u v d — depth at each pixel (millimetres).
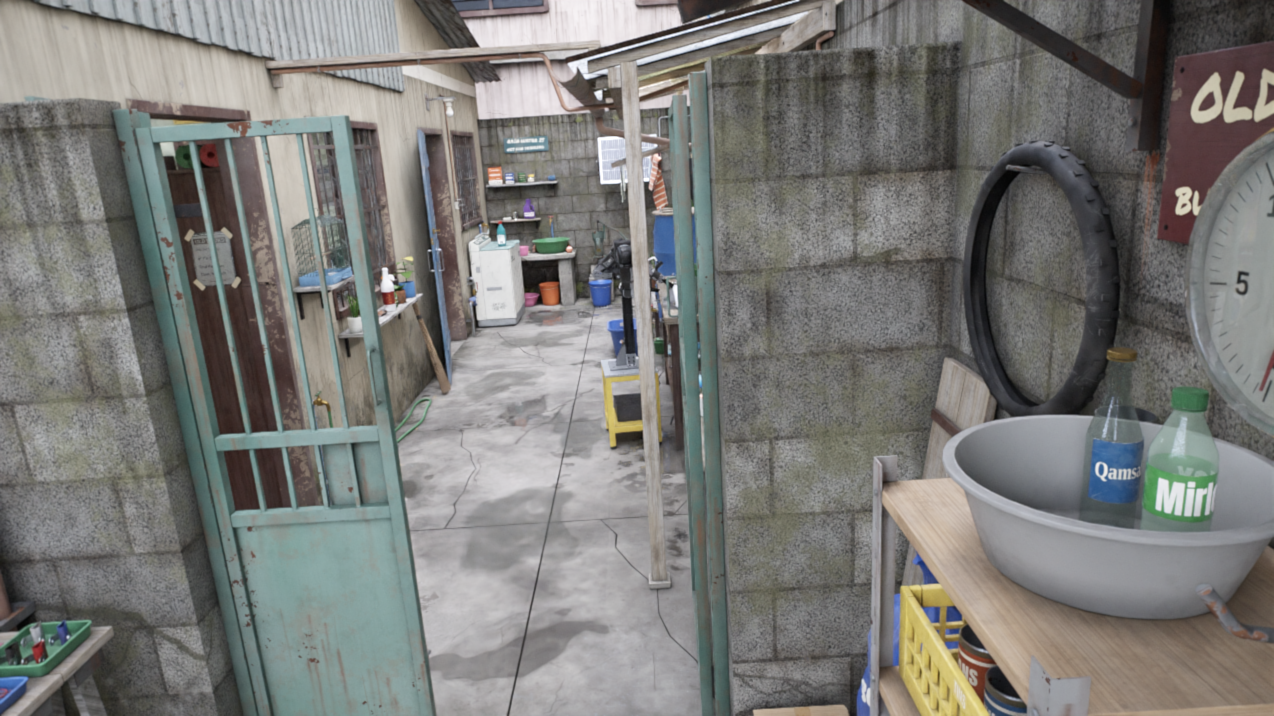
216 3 3471
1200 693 725
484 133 9446
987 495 870
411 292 5768
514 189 9612
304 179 1942
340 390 2077
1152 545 779
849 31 2616
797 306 1904
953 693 1023
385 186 5715
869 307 1906
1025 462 1080
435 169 7650
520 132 9447
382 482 2164
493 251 8370
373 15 5658
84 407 1952
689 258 2034
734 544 2060
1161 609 822
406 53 3931
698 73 1874
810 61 1765
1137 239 1186
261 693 2291
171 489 2027
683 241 2023
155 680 2146
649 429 3148
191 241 3917
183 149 3825
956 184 1832
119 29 2812
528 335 8095
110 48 2756
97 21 2696
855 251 1872
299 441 2102
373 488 2168
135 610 2093
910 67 1770
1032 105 1468
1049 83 1404
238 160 3743
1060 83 1369
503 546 3757
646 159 9229
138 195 1933
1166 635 809
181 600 2087
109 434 1970
